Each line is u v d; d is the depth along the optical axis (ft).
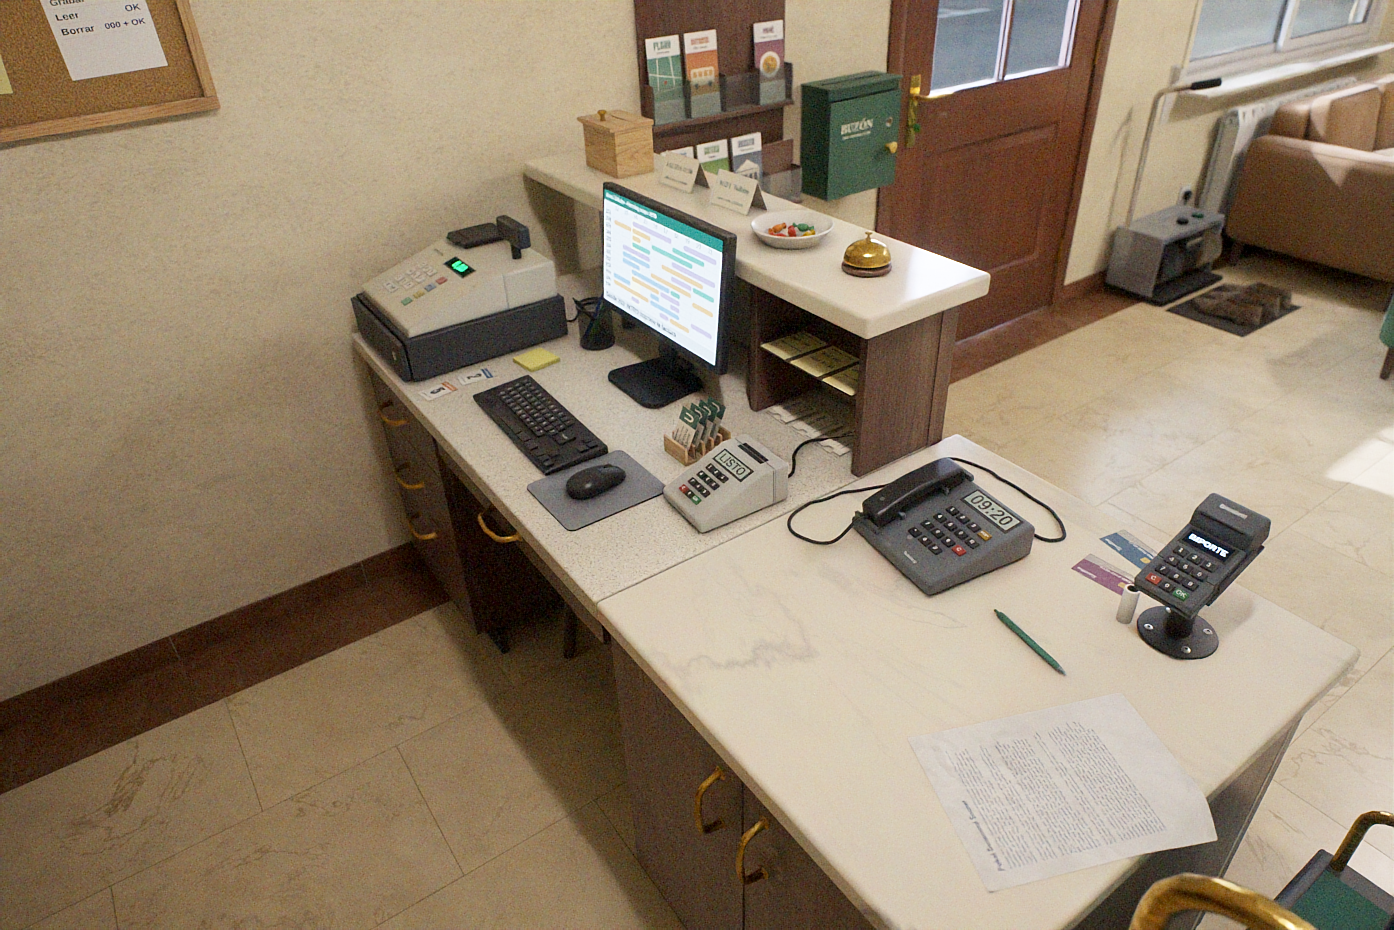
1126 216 12.849
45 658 7.084
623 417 5.934
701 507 4.892
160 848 6.195
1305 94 14.033
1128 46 11.522
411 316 6.379
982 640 4.129
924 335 5.027
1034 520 4.857
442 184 7.261
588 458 5.482
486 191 7.498
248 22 6.026
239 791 6.570
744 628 4.253
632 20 7.571
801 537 4.785
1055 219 12.245
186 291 6.528
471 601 7.205
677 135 8.254
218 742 6.956
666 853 5.098
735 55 8.233
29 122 5.555
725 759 3.742
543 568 5.181
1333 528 8.623
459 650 7.701
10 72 5.399
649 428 5.805
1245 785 4.106
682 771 4.406
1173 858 3.892
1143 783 3.458
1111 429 10.254
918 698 3.858
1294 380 11.038
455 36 6.822
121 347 6.442
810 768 3.580
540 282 6.690
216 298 6.665
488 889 5.865
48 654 7.084
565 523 4.969
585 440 5.560
